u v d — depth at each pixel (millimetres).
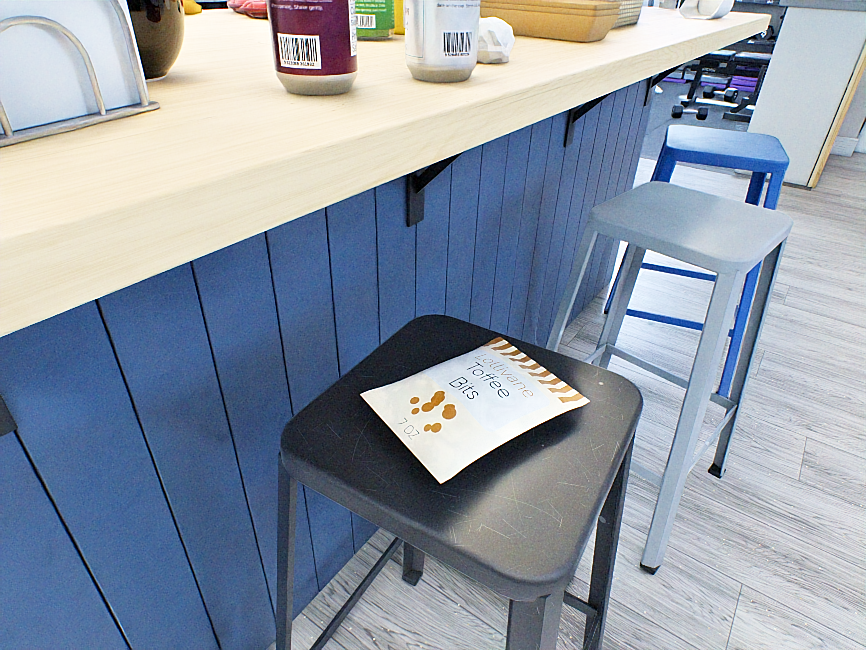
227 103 404
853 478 1320
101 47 344
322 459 462
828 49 2824
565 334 1803
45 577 556
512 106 490
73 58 330
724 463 1277
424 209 897
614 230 924
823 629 1012
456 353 594
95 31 339
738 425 1464
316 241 715
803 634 1003
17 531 516
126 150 301
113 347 535
